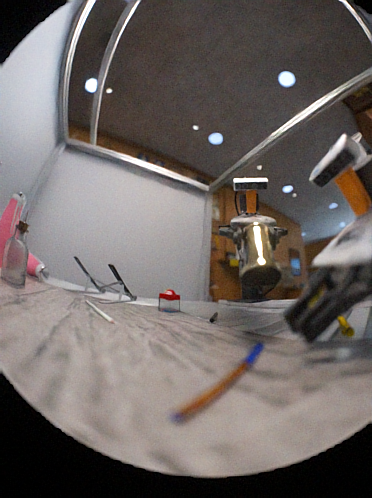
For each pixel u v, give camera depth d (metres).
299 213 3.869
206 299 0.826
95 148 0.761
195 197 1.121
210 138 1.999
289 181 2.728
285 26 0.548
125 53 0.832
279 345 0.147
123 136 1.892
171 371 0.090
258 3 0.362
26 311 0.075
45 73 0.169
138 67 1.028
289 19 0.454
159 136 1.958
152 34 0.700
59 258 0.522
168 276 0.829
